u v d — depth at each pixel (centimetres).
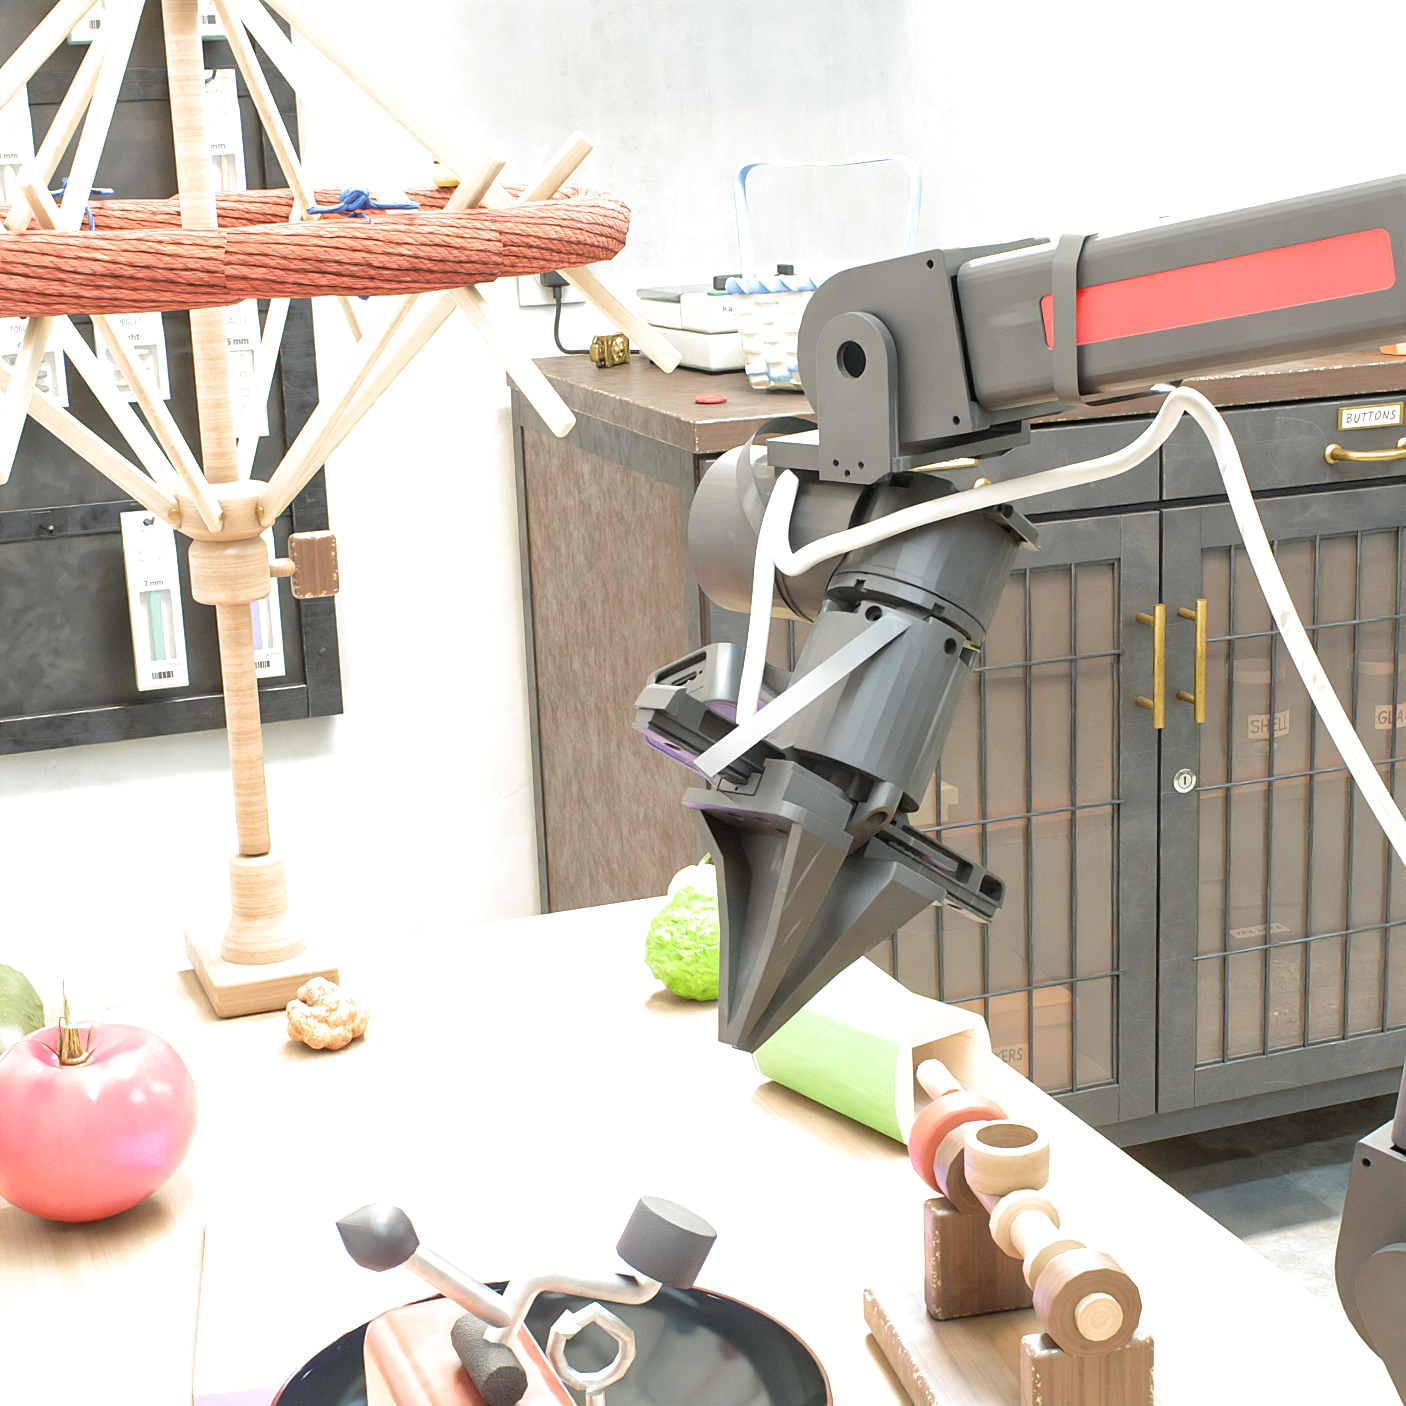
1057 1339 83.6
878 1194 111.0
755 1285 100.8
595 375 277.1
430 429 300.1
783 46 305.0
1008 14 314.5
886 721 83.0
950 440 86.0
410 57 289.3
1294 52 330.0
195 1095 111.4
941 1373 91.6
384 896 311.4
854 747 82.6
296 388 288.7
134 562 281.7
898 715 83.1
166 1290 104.6
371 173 119.0
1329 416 262.3
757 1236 107.5
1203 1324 98.6
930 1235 94.7
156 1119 108.0
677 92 301.6
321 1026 129.2
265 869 136.4
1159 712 257.9
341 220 111.2
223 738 299.6
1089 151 322.7
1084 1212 108.6
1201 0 323.5
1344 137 335.6
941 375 81.0
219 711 294.0
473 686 309.3
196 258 108.2
